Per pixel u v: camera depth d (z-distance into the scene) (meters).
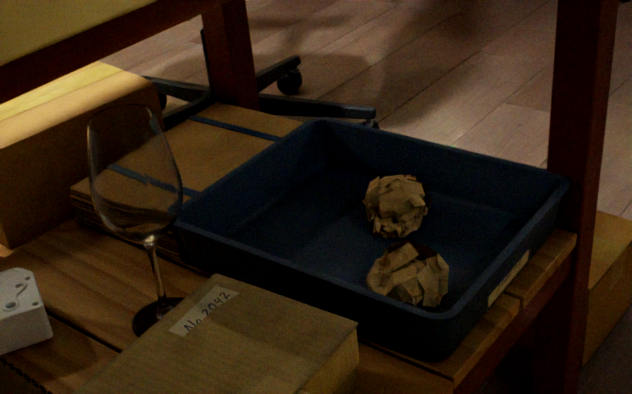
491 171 0.937
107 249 0.963
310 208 0.995
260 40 2.323
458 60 2.081
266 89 2.031
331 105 1.684
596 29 0.791
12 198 1.066
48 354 0.814
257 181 0.988
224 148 1.045
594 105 0.833
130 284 0.901
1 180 1.047
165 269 0.919
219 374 0.663
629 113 1.760
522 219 0.933
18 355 0.816
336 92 1.980
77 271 0.930
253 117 1.114
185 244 0.896
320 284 0.787
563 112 0.854
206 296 0.752
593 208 0.924
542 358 1.034
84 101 1.134
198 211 0.918
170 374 0.668
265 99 1.697
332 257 0.906
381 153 1.021
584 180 0.878
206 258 0.886
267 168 0.998
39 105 1.136
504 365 1.154
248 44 1.145
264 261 0.822
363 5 2.500
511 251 0.782
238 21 1.117
